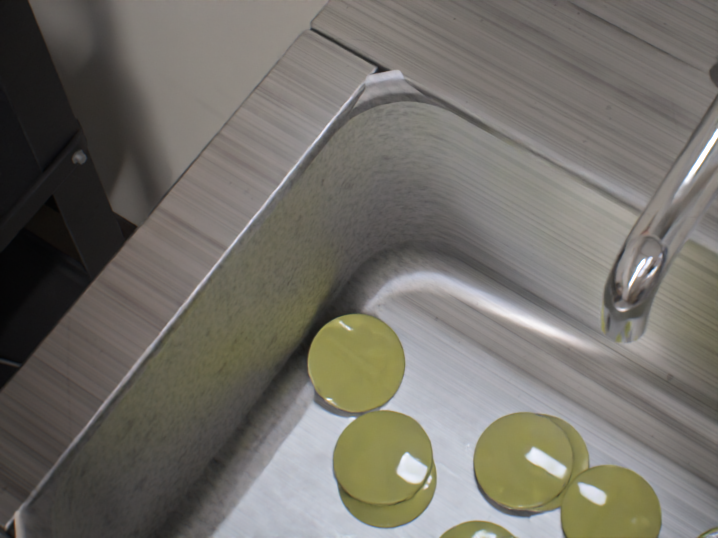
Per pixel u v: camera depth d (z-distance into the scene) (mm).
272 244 876
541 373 981
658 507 938
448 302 1004
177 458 895
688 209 683
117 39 1370
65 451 784
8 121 1342
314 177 885
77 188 1351
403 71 892
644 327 703
